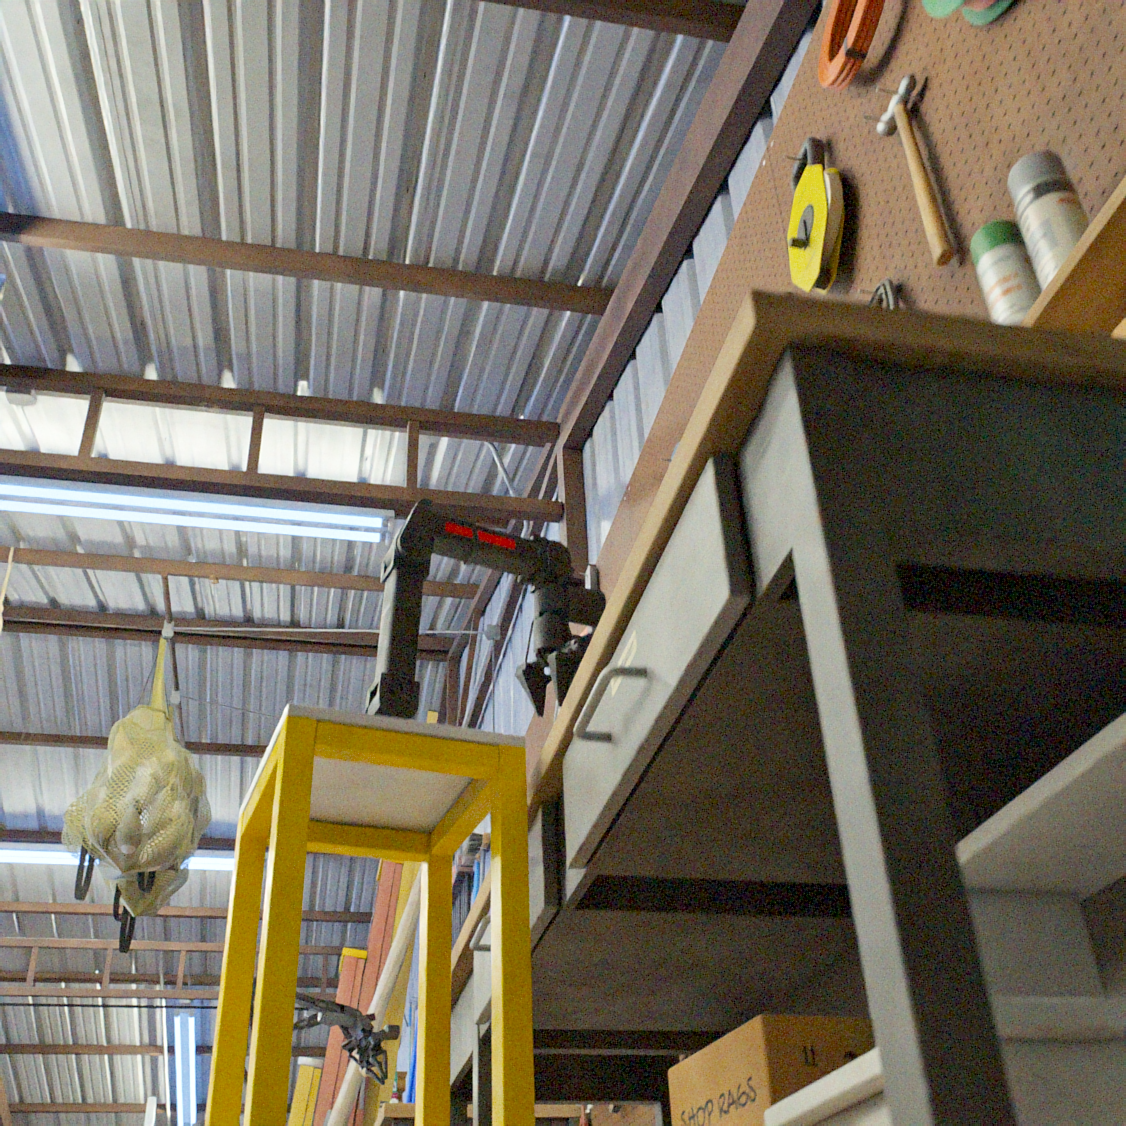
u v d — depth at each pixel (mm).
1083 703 1122
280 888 1392
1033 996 1147
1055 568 906
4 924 10449
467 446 5595
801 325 919
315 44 3312
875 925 710
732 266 2830
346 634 8329
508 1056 1389
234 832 9849
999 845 1097
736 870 1459
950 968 679
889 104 1980
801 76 2487
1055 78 1579
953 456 904
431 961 1738
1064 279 1289
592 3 3021
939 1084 643
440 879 1806
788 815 1321
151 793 6319
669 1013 2015
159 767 6938
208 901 10472
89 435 4557
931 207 1821
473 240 4096
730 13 3101
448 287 4225
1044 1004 782
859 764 747
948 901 701
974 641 1019
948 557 888
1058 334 974
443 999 1716
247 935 1662
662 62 3349
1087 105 1505
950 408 931
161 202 3927
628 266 4039
